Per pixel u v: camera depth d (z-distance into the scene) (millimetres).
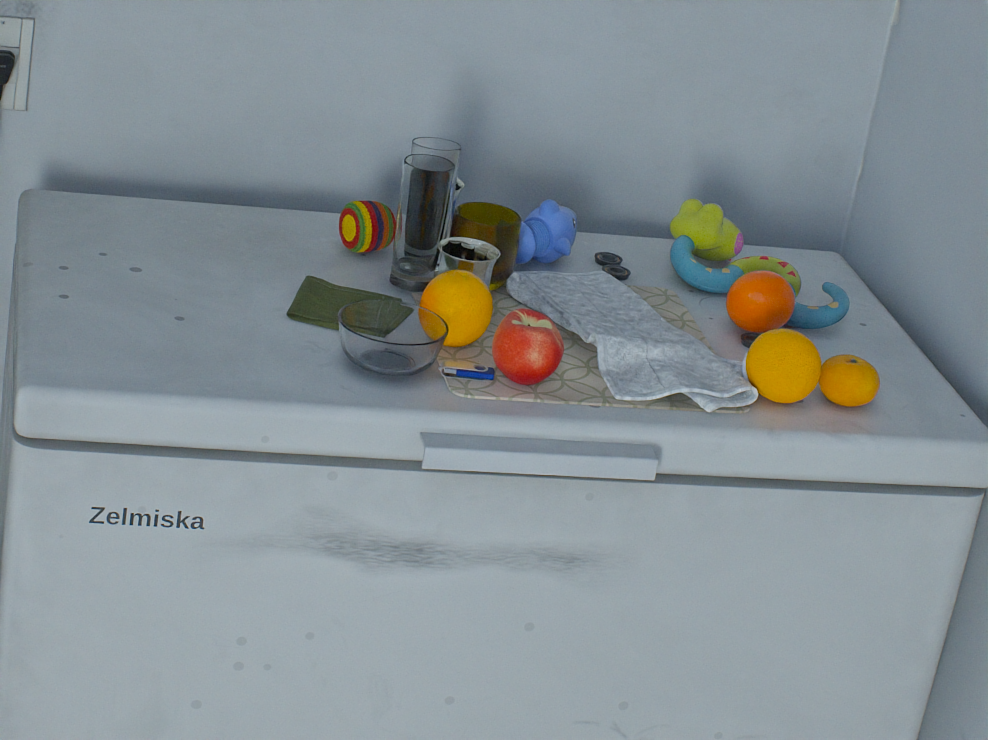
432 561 2322
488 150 2882
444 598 2340
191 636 2304
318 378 2298
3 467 2439
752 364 2394
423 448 2268
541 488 2313
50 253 2499
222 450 2257
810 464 2356
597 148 2908
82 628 2279
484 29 2823
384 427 2252
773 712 2469
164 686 2320
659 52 2875
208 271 2520
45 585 2254
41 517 2226
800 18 2893
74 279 2441
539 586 2356
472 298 2379
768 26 2889
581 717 2426
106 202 2672
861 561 2417
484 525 2317
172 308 2408
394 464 2286
